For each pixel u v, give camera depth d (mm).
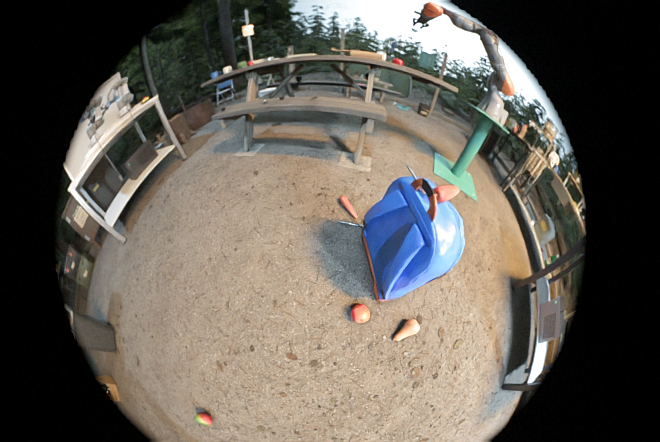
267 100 791
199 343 472
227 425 256
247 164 1083
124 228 811
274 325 550
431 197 262
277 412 346
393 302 590
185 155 1248
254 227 782
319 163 1053
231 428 250
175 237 754
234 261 686
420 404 321
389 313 568
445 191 263
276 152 1151
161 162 1407
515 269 586
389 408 341
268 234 761
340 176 978
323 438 271
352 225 785
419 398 342
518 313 410
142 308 492
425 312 555
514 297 483
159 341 422
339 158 1089
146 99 429
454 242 263
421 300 584
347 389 413
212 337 498
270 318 564
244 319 555
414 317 549
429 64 1258
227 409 316
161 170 1264
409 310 567
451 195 277
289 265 681
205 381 375
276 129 1418
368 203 861
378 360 470
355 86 934
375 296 608
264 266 677
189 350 443
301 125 1448
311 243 736
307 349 504
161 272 630
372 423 306
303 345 513
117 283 522
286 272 665
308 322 560
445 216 275
